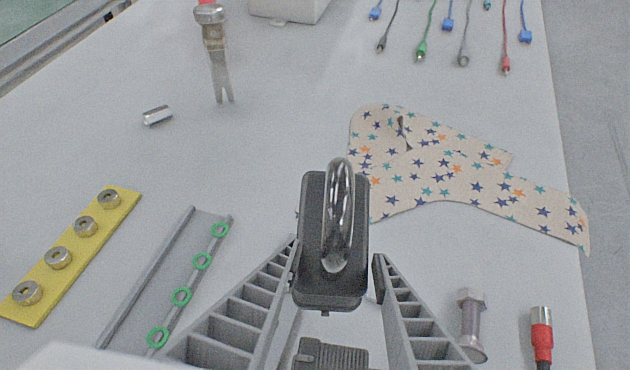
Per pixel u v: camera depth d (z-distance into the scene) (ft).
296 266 0.458
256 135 1.588
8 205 1.332
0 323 1.067
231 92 1.602
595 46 7.381
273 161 1.493
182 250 1.221
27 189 1.380
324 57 1.985
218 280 1.163
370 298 1.114
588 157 5.389
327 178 0.439
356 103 1.740
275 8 2.190
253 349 0.309
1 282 1.146
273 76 1.866
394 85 1.835
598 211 4.767
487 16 2.315
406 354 0.312
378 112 1.605
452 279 1.179
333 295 0.510
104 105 1.698
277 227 1.292
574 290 1.162
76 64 1.903
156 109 1.602
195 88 1.792
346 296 0.510
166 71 1.878
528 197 1.387
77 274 1.156
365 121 1.632
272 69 1.905
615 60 7.065
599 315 3.897
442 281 1.174
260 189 1.399
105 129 1.596
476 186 1.415
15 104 1.692
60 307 1.100
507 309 1.119
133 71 1.873
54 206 1.333
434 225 1.309
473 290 1.075
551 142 1.592
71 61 1.920
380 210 1.329
